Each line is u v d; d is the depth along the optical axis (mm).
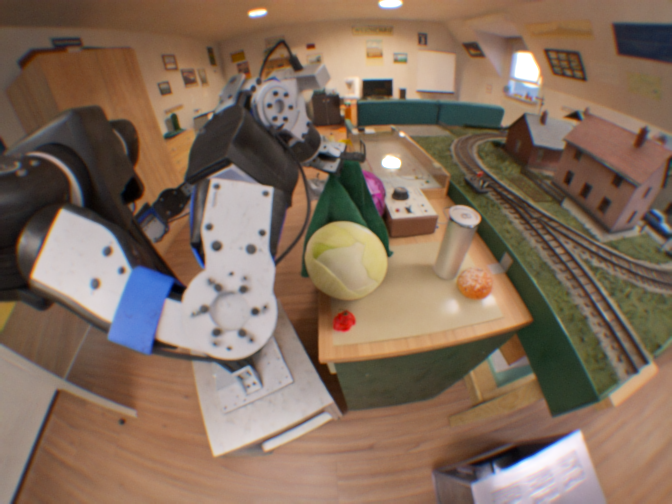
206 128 168
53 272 79
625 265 328
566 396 240
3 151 547
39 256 76
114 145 215
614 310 256
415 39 3717
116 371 1012
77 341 1145
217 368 522
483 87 4201
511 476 334
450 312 400
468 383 694
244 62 3925
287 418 537
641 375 171
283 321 786
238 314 127
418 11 2763
